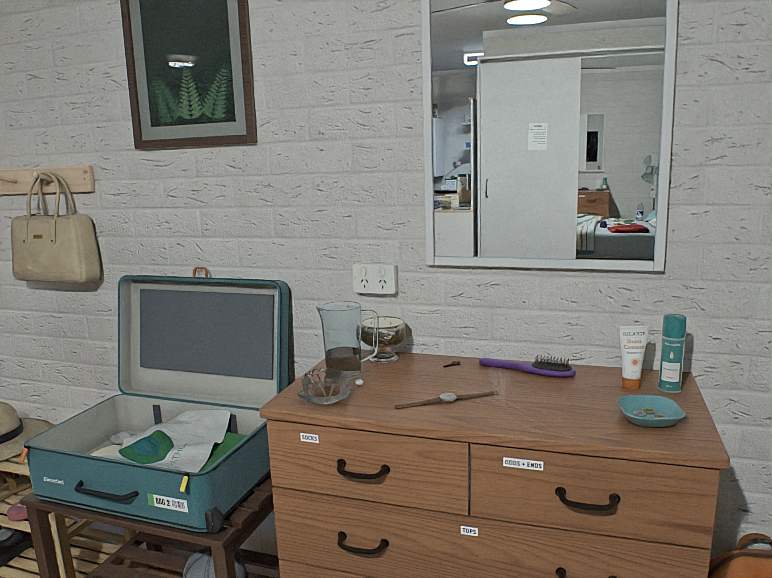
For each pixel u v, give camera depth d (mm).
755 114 1276
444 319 1595
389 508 1254
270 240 1708
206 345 1781
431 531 1234
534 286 1504
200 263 1795
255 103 1632
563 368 1407
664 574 1100
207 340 1780
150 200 1804
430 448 1195
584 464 1104
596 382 1373
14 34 1834
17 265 1877
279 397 1348
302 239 1677
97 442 1753
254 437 1547
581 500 1120
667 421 1118
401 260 1598
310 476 1298
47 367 2088
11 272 2047
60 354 2054
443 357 1581
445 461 1191
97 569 1772
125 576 1739
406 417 1224
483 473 1171
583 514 1125
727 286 1367
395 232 1587
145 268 1863
